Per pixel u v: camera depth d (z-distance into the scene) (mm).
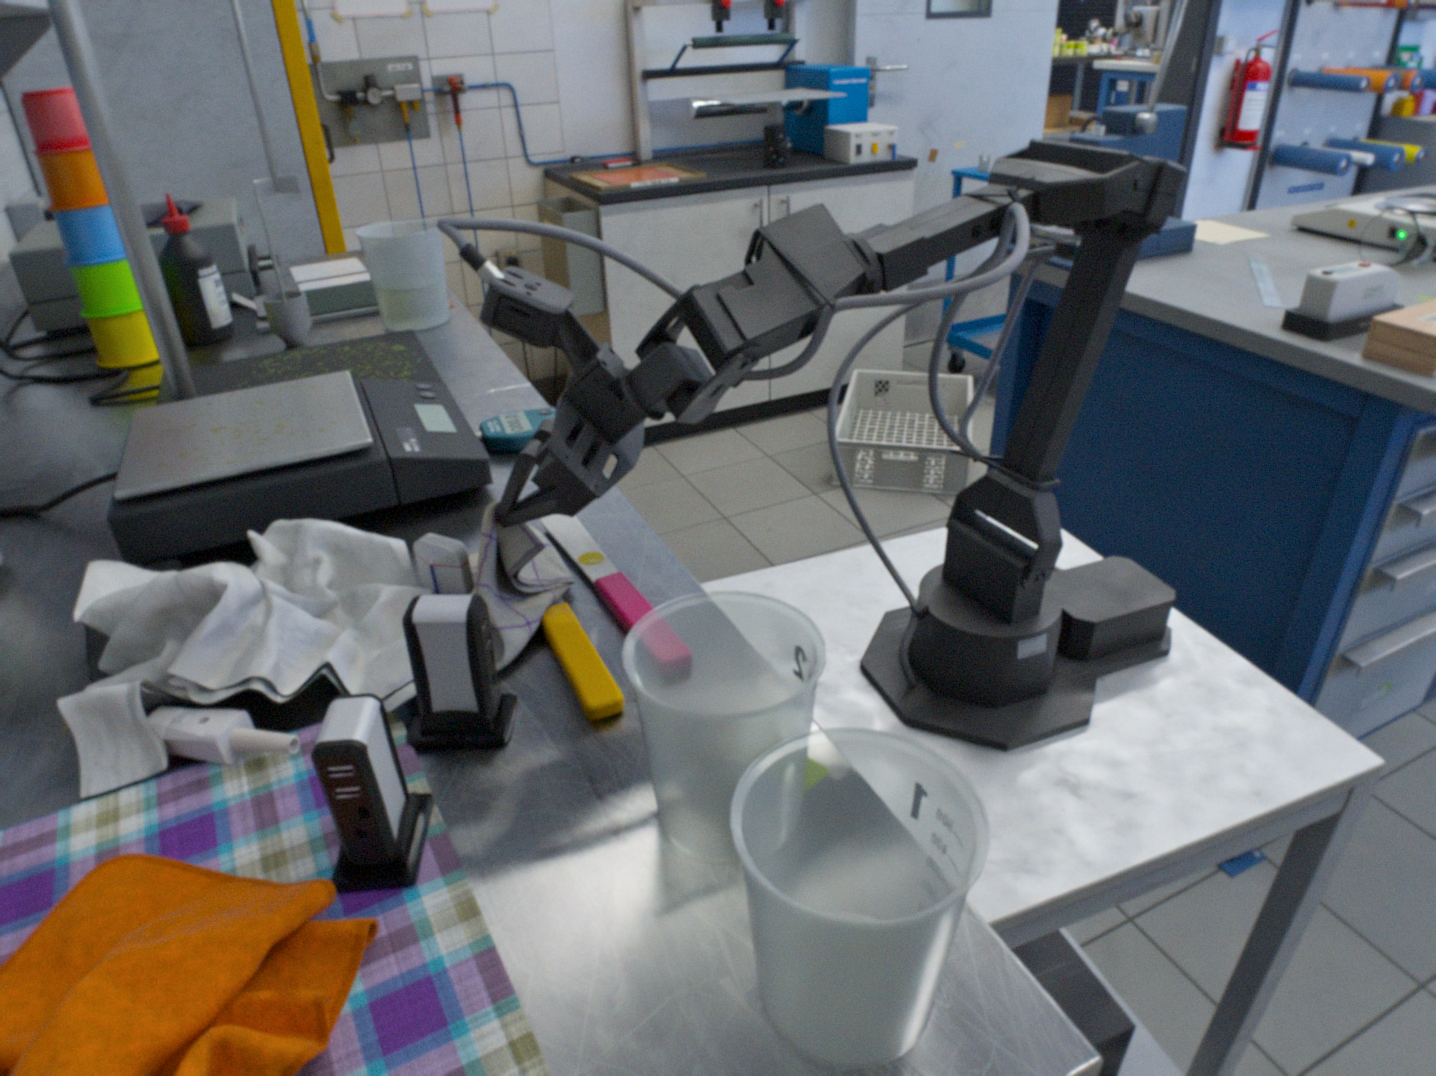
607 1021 399
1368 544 1219
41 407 1088
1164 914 1445
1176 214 4346
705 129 3209
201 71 1904
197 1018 366
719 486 2793
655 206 2673
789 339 568
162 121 1914
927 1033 389
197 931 399
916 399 3186
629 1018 400
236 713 547
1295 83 4217
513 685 603
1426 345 1065
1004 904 622
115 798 519
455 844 489
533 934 439
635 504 2713
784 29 3165
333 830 496
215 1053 362
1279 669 1347
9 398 1121
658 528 2585
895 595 950
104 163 904
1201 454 1441
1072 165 629
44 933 436
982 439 3021
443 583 667
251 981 413
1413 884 1463
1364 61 4414
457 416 908
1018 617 761
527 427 926
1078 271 698
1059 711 775
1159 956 1380
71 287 1336
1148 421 1523
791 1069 378
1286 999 1306
